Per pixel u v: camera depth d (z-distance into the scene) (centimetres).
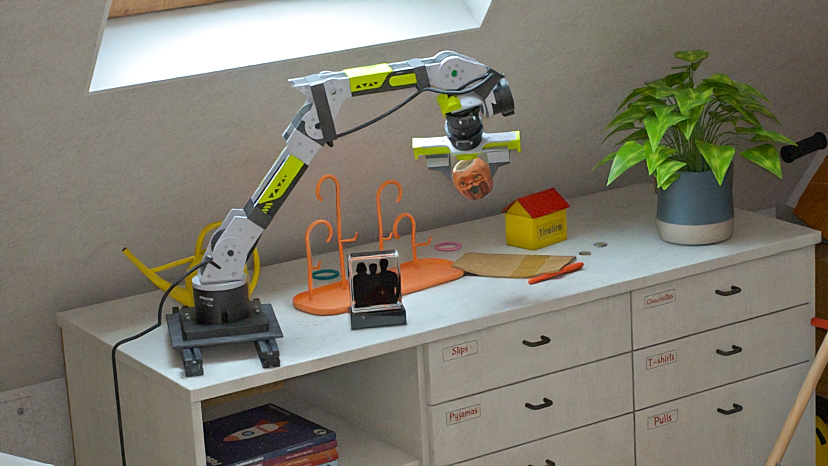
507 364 375.0
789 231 410.1
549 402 378.7
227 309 354.7
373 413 384.1
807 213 493.5
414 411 371.1
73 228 372.4
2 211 358.7
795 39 444.2
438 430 369.6
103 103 349.1
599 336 385.3
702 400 402.5
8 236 365.0
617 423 391.9
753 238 406.7
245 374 345.1
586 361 384.8
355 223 416.8
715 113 402.6
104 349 367.3
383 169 406.3
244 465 360.4
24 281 377.8
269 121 375.8
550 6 390.2
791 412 404.0
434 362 366.1
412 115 396.5
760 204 497.7
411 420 372.6
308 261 380.4
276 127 378.2
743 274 401.7
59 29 329.4
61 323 382.8
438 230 425.0
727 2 419.3
